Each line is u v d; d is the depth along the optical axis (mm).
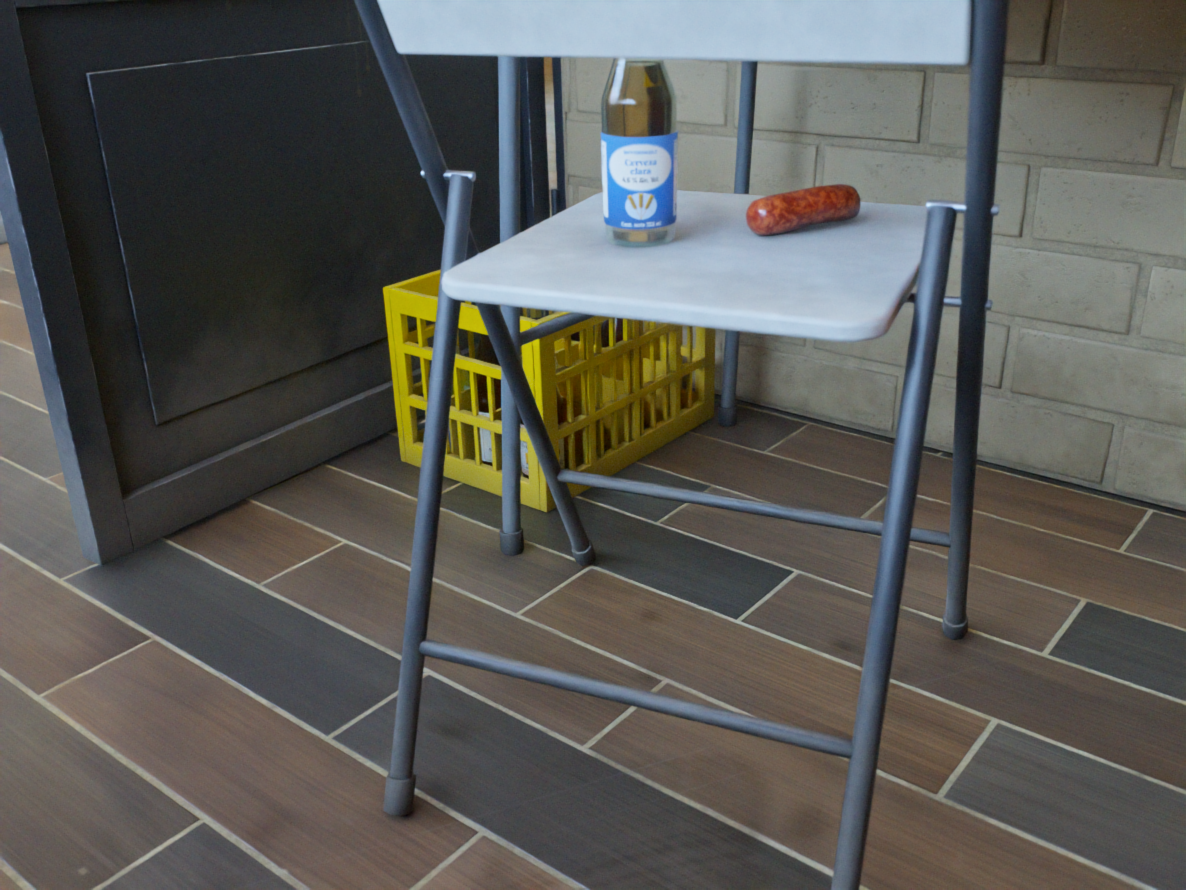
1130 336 1434
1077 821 964
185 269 1395
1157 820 963
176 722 1114
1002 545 1395
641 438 1633
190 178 1372
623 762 1045
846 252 910
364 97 1566
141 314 1359
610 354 1525
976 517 1462
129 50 1277
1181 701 1110
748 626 1246
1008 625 1236
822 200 963
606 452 1585
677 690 1143
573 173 1897
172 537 1460
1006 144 1446
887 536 812
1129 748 1048
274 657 1211
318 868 935
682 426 1714
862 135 1560
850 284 830
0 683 1179
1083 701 1113
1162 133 1333
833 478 1575
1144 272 1398
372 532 1461
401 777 976
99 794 1022
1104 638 1209
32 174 1204
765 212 946
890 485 812
